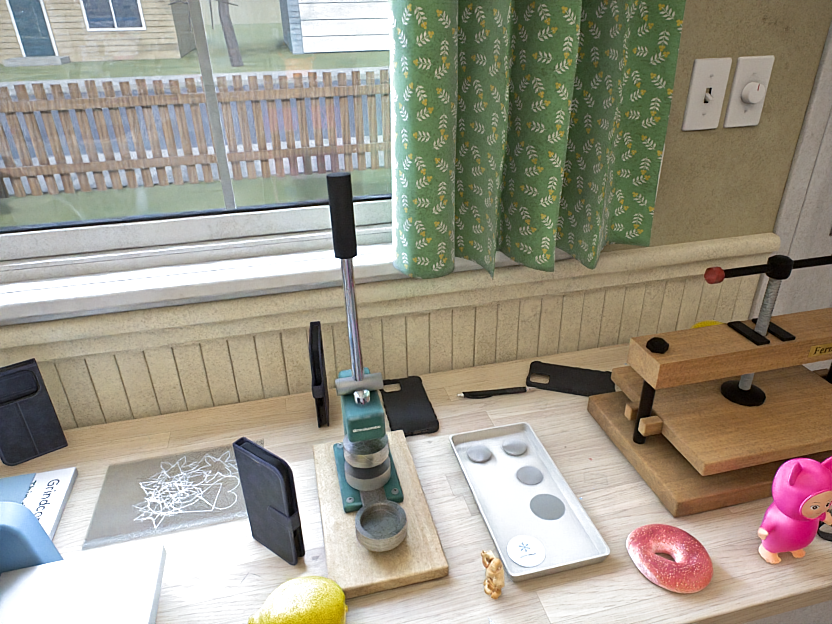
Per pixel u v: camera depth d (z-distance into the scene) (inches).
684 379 30.81
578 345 46.28
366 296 38.55
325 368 38.87
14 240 35.89
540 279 41.25
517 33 32.33
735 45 38.03
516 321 43.70
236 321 37.77
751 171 42.72
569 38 29.63
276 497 26.56
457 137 34.62
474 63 31.84
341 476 31.84
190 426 37.98
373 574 26.97
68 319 35.07
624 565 28.13
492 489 32.42
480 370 43.09
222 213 38.33
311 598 23.76
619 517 30.72
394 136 32.41
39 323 34.71
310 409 39.33
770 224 45.34
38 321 34.75
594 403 37.39
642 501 31.67
